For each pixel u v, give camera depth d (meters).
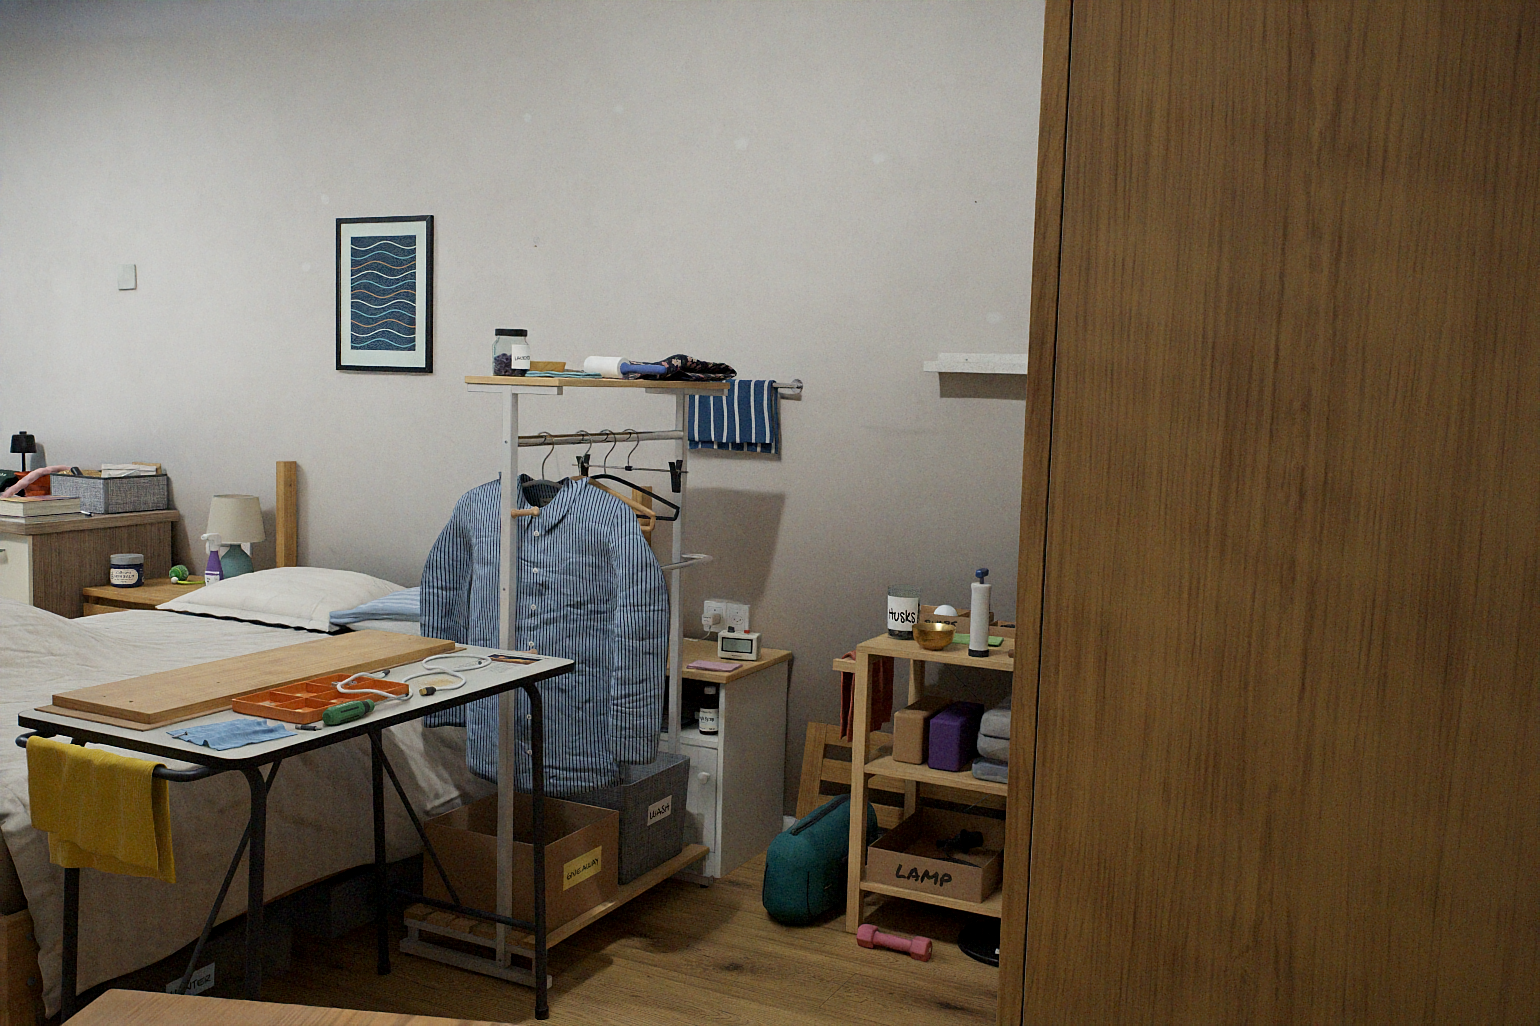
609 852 3.216
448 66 4.372
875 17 3.721
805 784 3.914
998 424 3.650
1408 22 0.835
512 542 2.923
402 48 4.449
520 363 2.954
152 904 2.563
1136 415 0.924
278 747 2.103
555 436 3.040
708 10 3.945
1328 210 0.862
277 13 4.678
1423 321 0.843
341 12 4.552
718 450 4.034
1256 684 0.902
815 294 3.860
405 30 4.439
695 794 3.699
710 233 3.994
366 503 4.657
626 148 4.100
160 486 5.042
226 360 4.903
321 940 3.205
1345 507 0.870
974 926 3.356
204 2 4.826
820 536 3.907
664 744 3.725
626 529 2.921
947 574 3.744
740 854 3.774
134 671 3.331
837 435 3.860
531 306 4.295
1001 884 3.330
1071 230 0.935
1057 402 0.948
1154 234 0.911
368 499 4.652
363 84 4.532
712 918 3.404
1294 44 0.864
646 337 4.117
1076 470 0.945
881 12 3.713
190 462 5.022
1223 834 0.919
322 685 2.435
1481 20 0.817
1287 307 0.877
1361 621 0.871
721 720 3.639
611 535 2.929
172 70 4.920
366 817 3.065
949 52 3.636
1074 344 0.940
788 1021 2.869
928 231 3.698
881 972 3.121
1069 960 0.973
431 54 4.399
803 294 3.876
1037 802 0.975
